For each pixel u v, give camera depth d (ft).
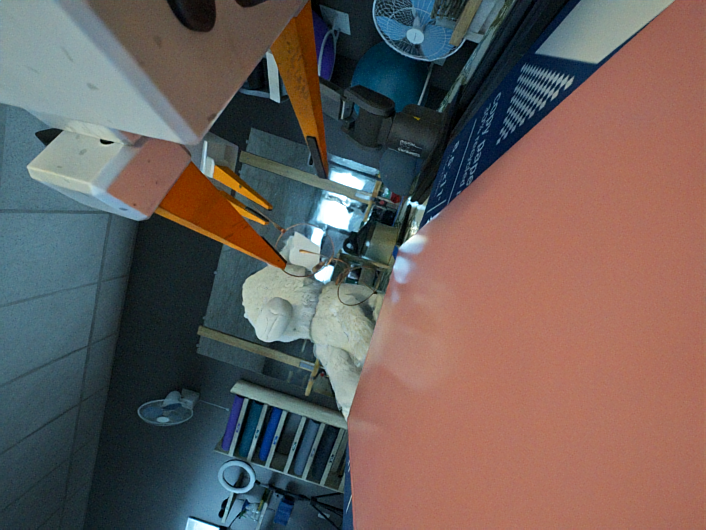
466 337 0.245
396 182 2.786
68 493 8.034
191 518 8.841
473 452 0.183
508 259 0.220
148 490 8.774
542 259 0.180
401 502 0.261
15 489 6.352
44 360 6.011
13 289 5.006
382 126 1.424
